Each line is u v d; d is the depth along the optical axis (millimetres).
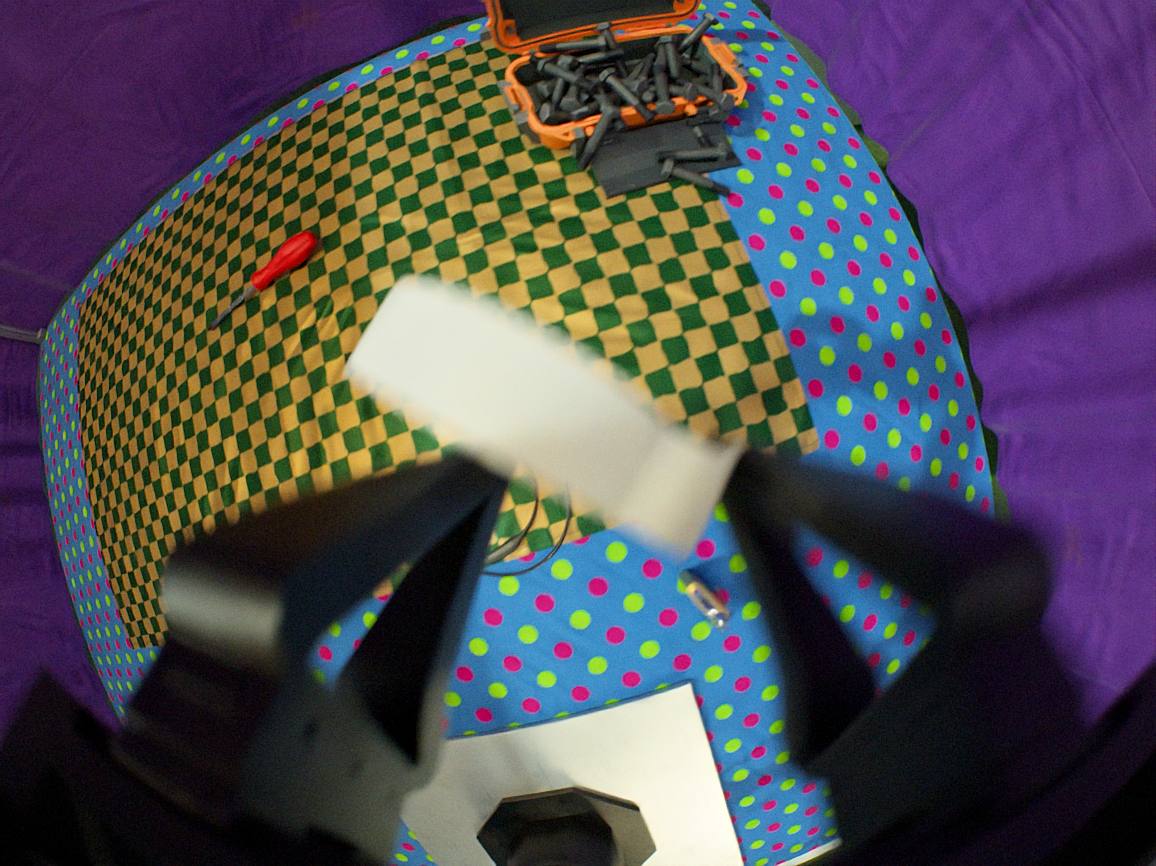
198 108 355
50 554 425
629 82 351
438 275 413
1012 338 307
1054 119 141
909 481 50
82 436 443
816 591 68
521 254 409
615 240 405
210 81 330
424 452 408
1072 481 250
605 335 403
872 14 256
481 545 86
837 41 349
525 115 367
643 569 396
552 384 74
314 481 414
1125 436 177
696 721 379
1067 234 187
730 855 369
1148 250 103
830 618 63
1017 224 240
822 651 59
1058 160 157
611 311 403
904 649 377
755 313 397
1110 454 197
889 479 52
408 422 410
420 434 409
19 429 402
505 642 401
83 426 443
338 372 416
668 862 373
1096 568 216
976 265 319
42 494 446
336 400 415
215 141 431
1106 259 155
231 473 420
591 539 400
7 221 224
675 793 377
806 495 57
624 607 396
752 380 395
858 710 53
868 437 388
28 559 364
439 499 66
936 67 236
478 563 84
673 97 389
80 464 443
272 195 429
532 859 312
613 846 344
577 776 383
